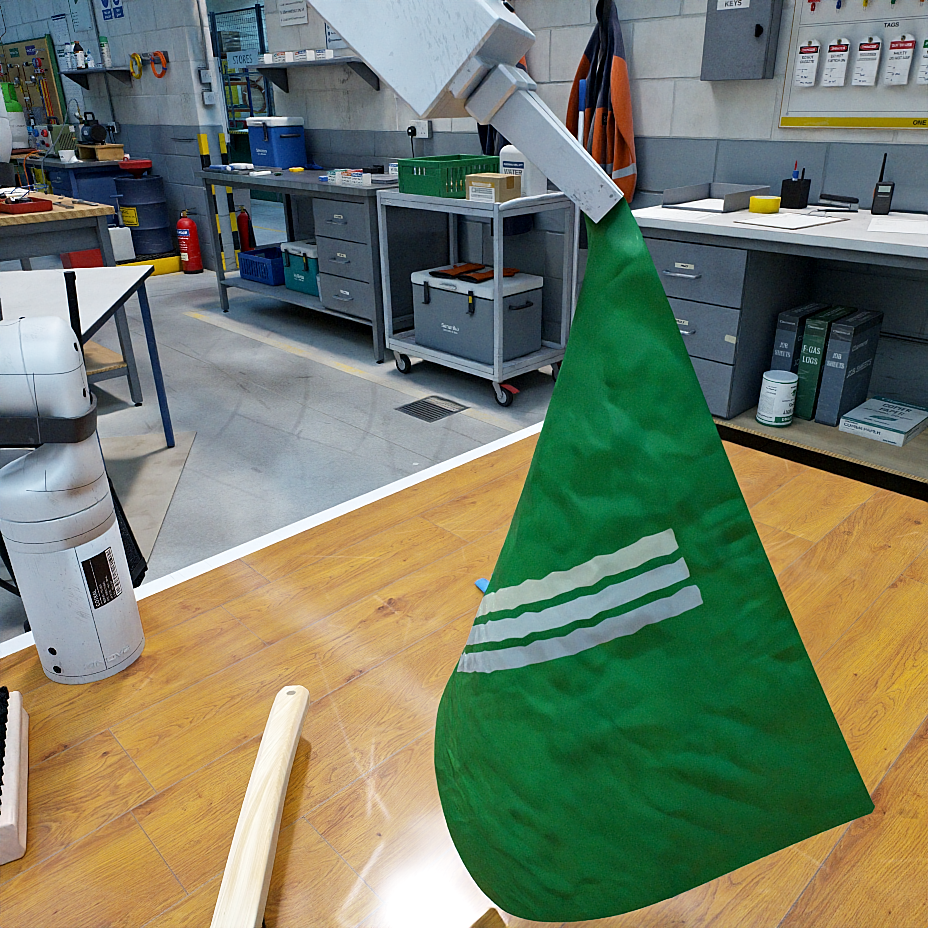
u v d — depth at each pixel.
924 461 2.519
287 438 3.323
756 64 2.918
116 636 0.733
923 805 0.592
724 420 2.860
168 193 6.757
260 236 8.267
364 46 0.306
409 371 4.111
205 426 3.460
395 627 0.801
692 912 0.517
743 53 2.939
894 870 0.543
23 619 2.185
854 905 0.520
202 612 0.830
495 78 0.315
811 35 2.825
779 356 2.848
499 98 0.318
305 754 0.648
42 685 0.729
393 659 0.755
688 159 3.316
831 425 2.789
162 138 6.533
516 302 3.652
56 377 0.621
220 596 0.856
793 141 2.998
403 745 0.655
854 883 0.534
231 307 5.446
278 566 0.909
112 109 7.003
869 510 1.008
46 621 0.701
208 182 4.940
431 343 3.923
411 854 0.560
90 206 3.342
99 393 3.876
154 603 0.846
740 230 2.551
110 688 0.724
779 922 0.510
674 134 3.326
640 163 3.481
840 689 0.708
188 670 0.745
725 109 3.140
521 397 3.730
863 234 2.385
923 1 2.550
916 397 2.962
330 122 4.919
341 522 1.001
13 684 0.731
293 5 4.819
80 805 0.604
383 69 0.308
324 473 3.007
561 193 3.348
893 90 2.697
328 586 0.870
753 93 3.045
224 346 4.584
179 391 3.884
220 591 0.865
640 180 3.506
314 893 0.534
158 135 6.566
